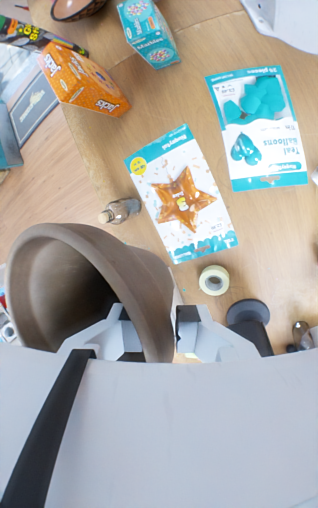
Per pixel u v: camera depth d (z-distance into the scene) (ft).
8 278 0.319
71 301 0.477
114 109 0.813
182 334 0.260
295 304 1.064
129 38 0.443
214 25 0.491
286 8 0.211
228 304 1.241
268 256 1.007
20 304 0.364
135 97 0.837
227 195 0.945
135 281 0.233
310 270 0.940
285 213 0.871
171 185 1.013
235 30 0.478
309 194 0.778
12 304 0.345
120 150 1.018
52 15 0.442
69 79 0.489
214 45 0.566
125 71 0.766
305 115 0.605
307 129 0.636
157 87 0.778
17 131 4.468
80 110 0.958
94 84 0.588
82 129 1.020
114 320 0.251
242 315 1.150
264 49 0.495
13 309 0.348
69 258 0.405
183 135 0.867
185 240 1.139
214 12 0.436
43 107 3.841
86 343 0.200
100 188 1.179
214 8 0.418
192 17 0.488
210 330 0.231
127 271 0.232
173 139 0.894
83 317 0.495
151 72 0.739
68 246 0.348
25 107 3.972
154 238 1.213
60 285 0.441
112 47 0.691
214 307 1.291
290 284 1.024
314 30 0.251
